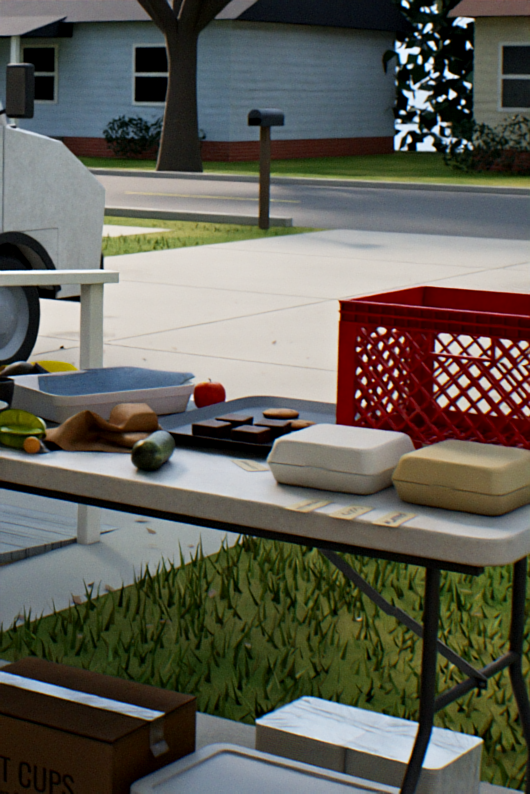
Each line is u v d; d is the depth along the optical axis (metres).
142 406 3.251
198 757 3.115
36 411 3.465
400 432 3.051
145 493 2.898
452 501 2.680
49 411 3.415
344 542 2.663
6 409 3.276
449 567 2.607
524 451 2.766
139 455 2.969
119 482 2.932
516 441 3.157
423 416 3.017
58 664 3.427
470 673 2.932
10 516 6.255
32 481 3.051
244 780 3.018
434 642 2.767
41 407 3.440
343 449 2.811
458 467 2.677
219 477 2.935
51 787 3.093
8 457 3.091
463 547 2.534
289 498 2.780
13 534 5.936
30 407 3.482
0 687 3.286
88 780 3.043
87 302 5.895
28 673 3.371
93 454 3.119
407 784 2.735
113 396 3.422
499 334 2.929
